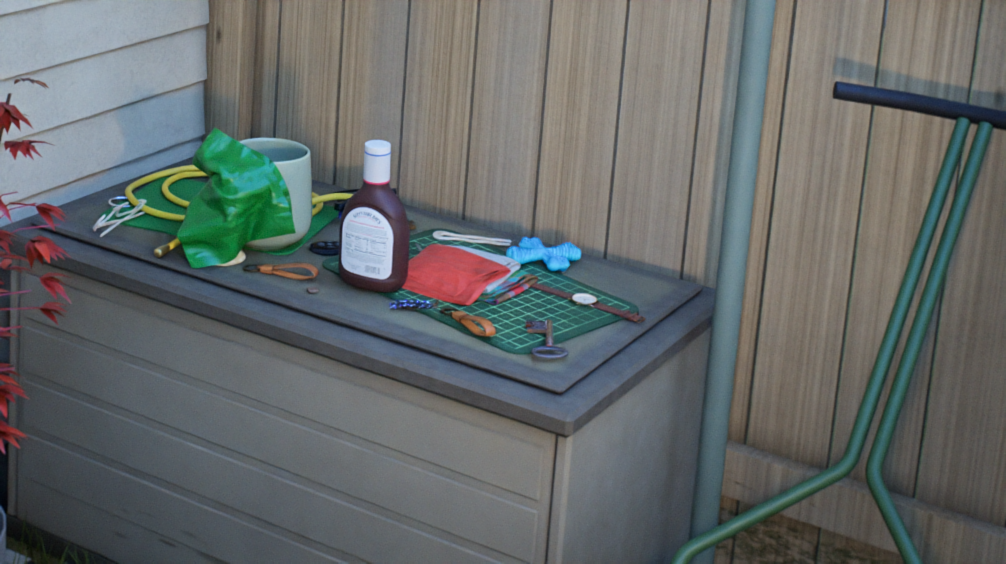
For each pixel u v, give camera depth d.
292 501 2.810
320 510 2.780
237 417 2.846
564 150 3.190
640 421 2.724
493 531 2.604
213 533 2.915
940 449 2.889
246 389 2.826
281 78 3.520
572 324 2.745
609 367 2.636
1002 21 2.727
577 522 2.582
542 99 3.201
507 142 3.255
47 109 3.191
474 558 2.630
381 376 2.676
